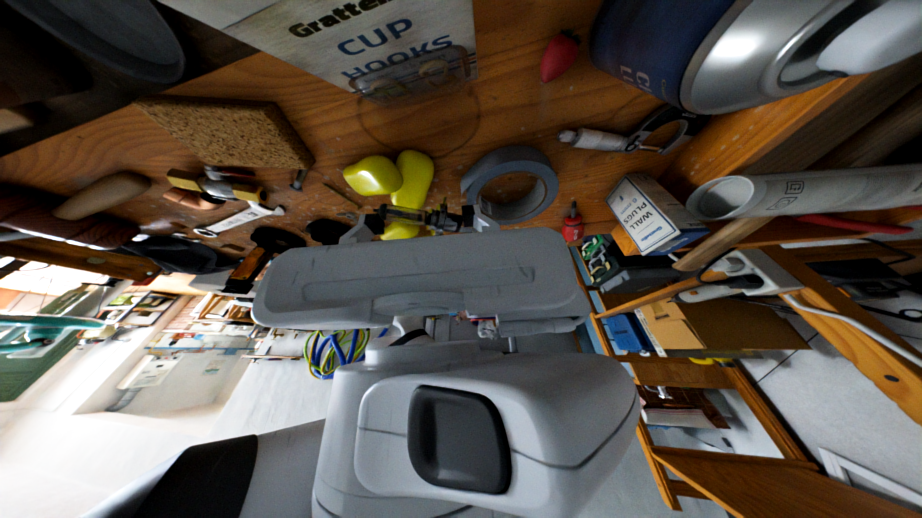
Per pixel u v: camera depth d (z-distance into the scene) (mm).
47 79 167
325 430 71
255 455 100
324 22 74
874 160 213
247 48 169
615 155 219
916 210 225
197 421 2821
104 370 2876
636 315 877
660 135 198
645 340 813
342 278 118
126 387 2811
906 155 195
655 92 99
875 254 372
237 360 4153
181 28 159
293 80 162
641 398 982
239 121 171
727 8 63
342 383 73
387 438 53
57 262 745
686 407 942
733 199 177
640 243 222
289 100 175
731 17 63
